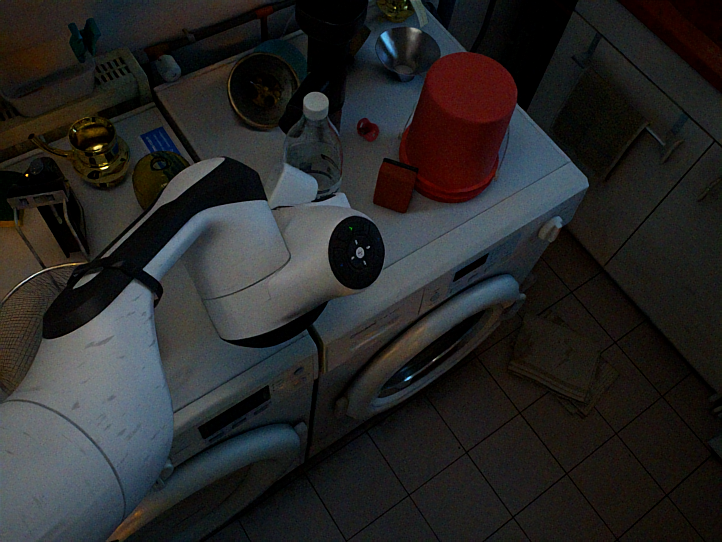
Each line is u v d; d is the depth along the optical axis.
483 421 1.853
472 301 1.253
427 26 1.364
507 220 1.151
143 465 0.419
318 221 0.615
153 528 1.272
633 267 1.935
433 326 1.225
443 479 1.764
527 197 1.179
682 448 1.878
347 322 1.027
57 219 0.932
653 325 2.061
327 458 1.758
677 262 1.782
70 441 0.382
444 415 1.849
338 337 1.025
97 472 0.386
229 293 0.590
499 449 1.819
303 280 0.595
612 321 2.052
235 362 0.974
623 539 1.740
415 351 1.239
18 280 0.999
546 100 1.917
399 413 1.838
